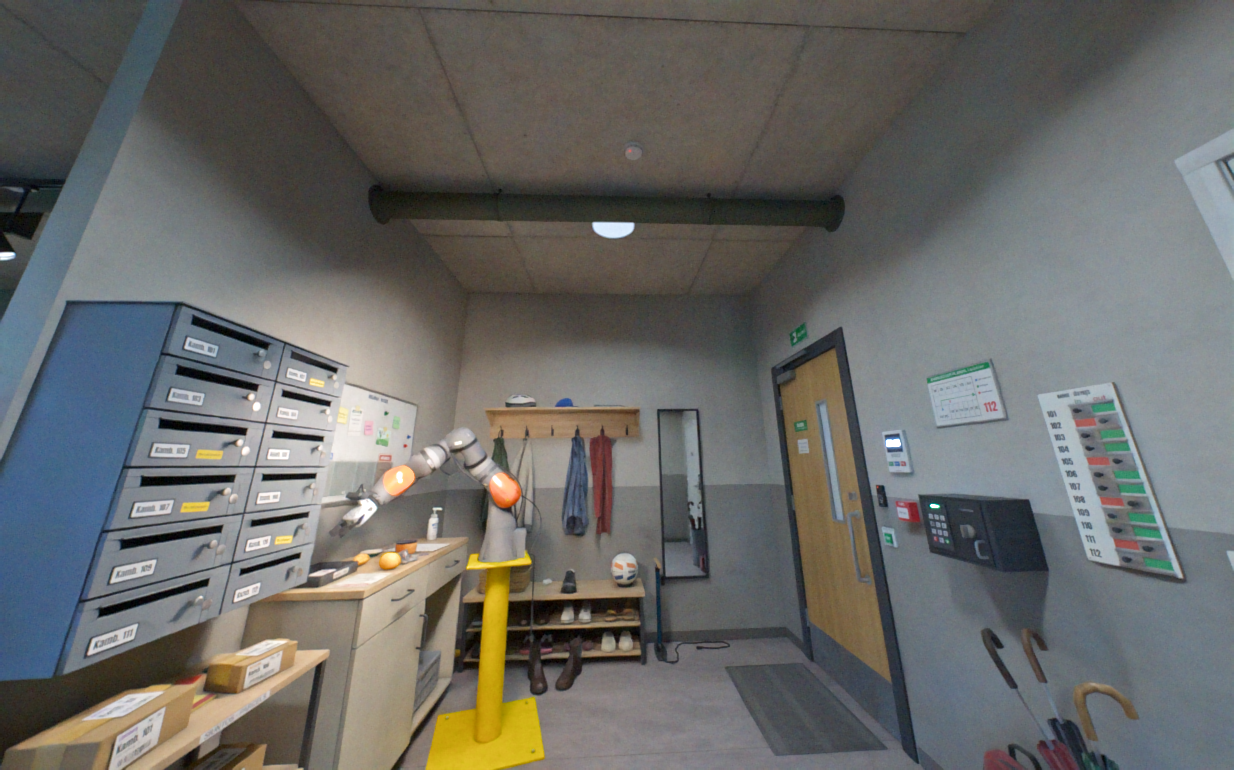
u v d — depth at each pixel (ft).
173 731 3.058
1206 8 3.060
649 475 11.187
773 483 11.092
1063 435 3.991
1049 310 4.150
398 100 5.917
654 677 8.396
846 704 7.357
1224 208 2.945
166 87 3.942
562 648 9.288
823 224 8.031
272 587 4.136
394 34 5.018
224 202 4.537
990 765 4.265
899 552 6.289
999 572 4.681
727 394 11.969
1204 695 3.071
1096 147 3.750
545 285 12.012
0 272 10.742
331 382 5.018
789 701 7.443
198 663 4.217
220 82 4.490
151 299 3.812
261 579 4.005
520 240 9.609
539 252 10.159
